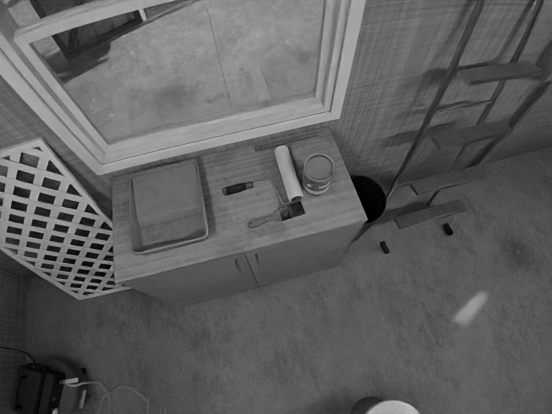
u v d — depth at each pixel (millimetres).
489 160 2141
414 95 1263
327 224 1113
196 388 1637
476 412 1495
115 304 1857
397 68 1097
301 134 1296
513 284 1787
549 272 1799
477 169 1490
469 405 1515
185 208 1136
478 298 1768
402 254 1916
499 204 2030
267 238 1100
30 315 1836
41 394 1341
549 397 1462
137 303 1855
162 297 1432
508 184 2094
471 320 1716
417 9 879
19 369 1357
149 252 1060
